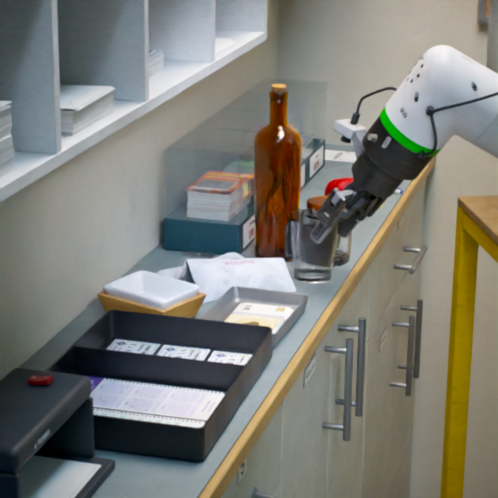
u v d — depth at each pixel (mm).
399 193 2681
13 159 1276
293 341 1966
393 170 2048
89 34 1507
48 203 1919
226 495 1682
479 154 2969
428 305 3101
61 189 1958
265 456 1853
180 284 2049
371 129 2066
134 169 2233
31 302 1896
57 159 1296
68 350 1811
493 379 3111
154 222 2351
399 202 2627
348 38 2972
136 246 2277
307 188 2712
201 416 1719
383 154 2042
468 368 2685
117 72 1511
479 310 3072
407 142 2019
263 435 1832
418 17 2919
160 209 2374
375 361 2615
